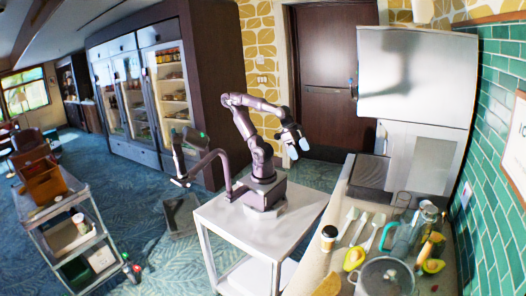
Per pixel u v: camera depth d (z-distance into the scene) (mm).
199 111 2506
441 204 738
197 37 2265
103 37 3220
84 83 5608
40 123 6143
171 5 2231
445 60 596
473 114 609
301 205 1162
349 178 1066
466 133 607
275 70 2793
